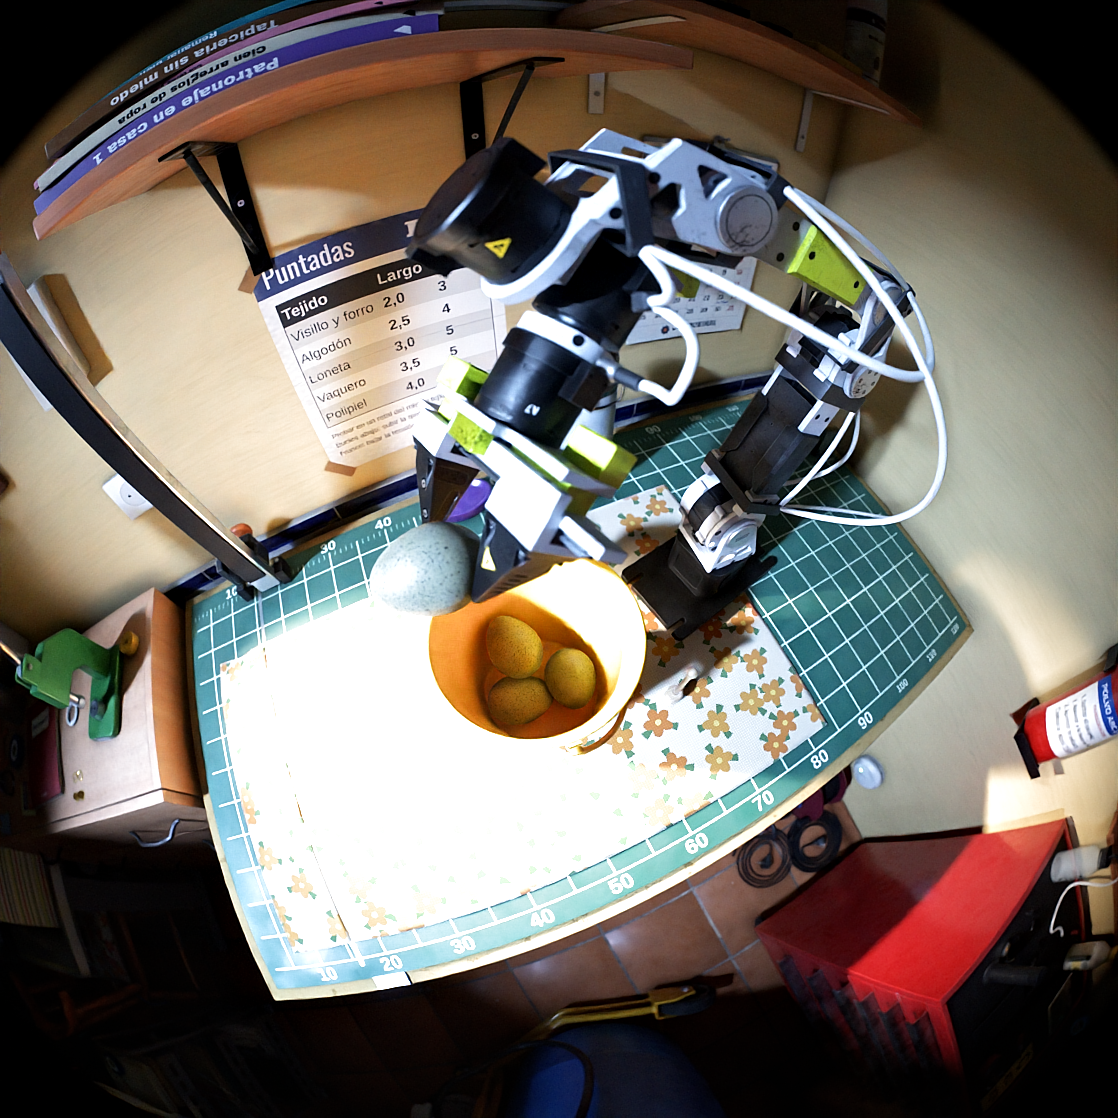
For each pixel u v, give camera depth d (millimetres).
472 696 474
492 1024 855
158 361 328
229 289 322
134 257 211
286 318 393
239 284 324
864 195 412
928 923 432
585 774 492
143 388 338
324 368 477
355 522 683
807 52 139
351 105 212
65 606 451
